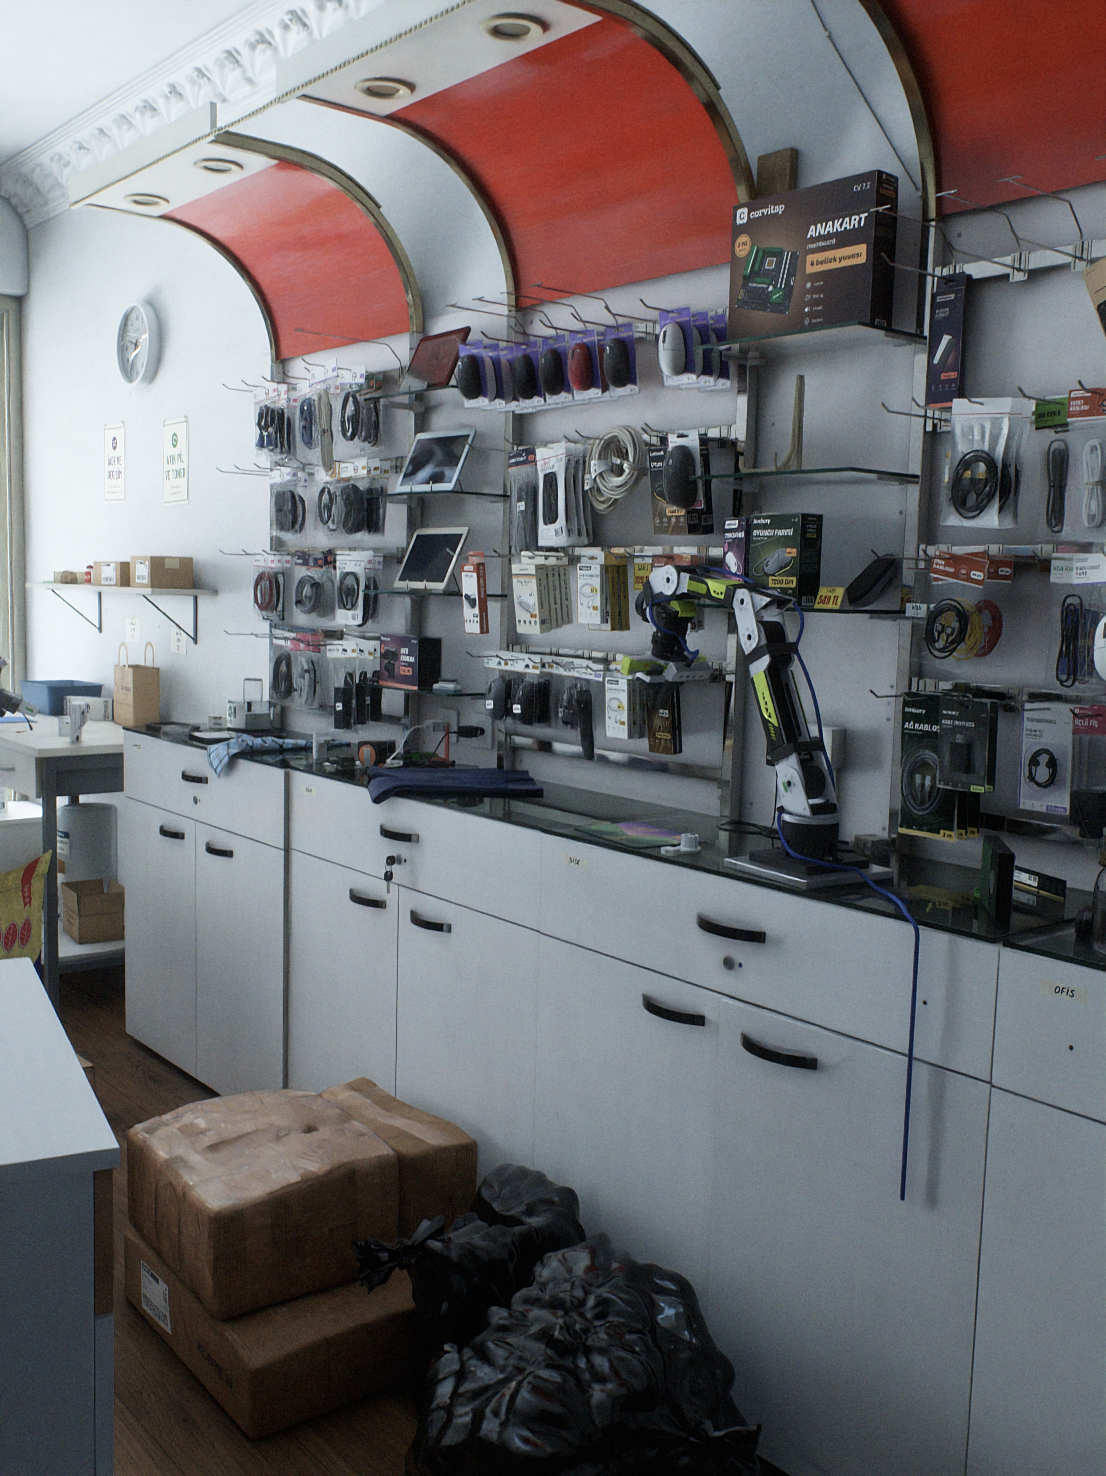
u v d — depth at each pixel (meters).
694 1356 2.140
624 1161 2.523
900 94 2.485
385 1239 2.591
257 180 3.532
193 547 4.793
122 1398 2.452
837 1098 2.119
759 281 2.589
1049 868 2.312
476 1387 2.091
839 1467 2.154
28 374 5.947
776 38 2.697
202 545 4.738
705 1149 2.360
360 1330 2.441
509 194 3.153
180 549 4.874
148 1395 2.463
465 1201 2.791
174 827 3.934
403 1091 3.095
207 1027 3.832
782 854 2.290
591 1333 2.128
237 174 3.475
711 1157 2.349
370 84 2.796
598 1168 2.580
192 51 4.245
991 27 2.183
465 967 2.886
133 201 3.739
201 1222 2.427
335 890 3.281
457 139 3.068
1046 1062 1.849
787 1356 2.221
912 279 2.461
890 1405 2.076
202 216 3.878
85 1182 1.366
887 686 2.547
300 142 4.103
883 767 2.563
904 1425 2.059
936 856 2.483
